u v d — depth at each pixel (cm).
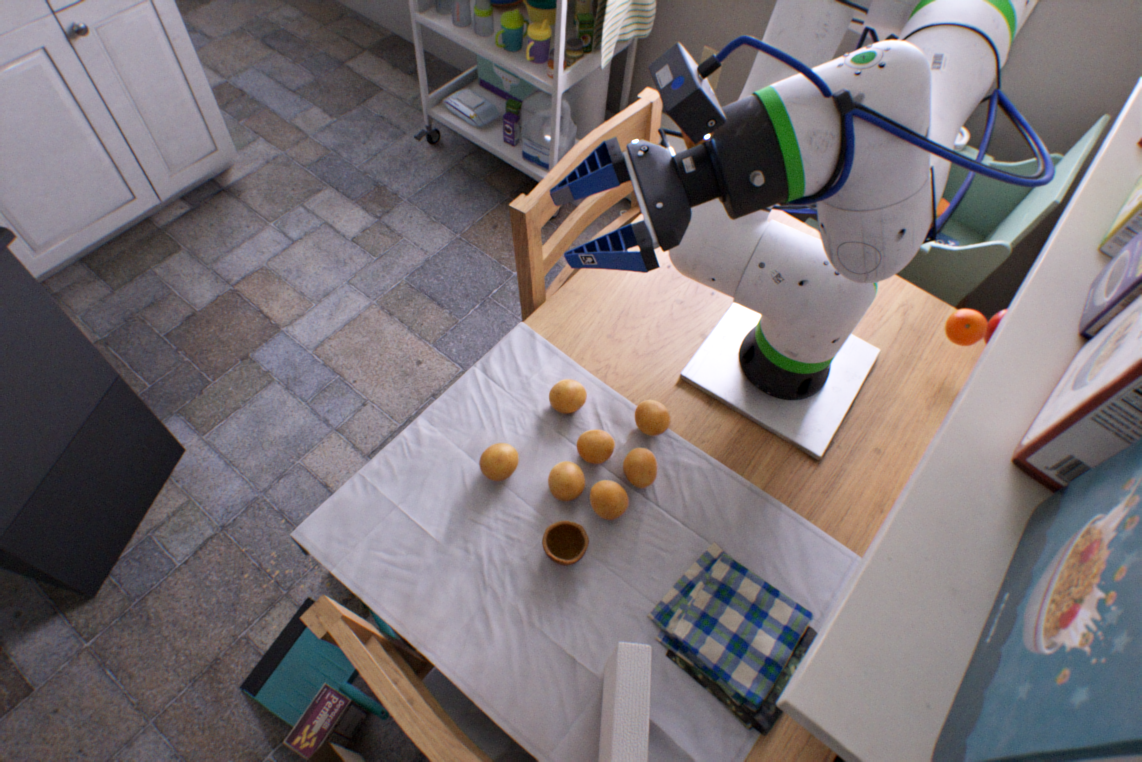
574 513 105.0
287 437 192.9
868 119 57.1
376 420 196.9
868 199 63.5
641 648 80.5
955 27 77.8
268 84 274.6
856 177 62.0
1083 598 32.4
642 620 96.9
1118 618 29.1
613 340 122.4
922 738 37.4
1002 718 32.5
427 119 248.3
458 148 258.9
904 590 41.7
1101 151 65.7
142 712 154.8
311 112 266.6
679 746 88.2
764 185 61.2
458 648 93.9
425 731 70.7
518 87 241.8
